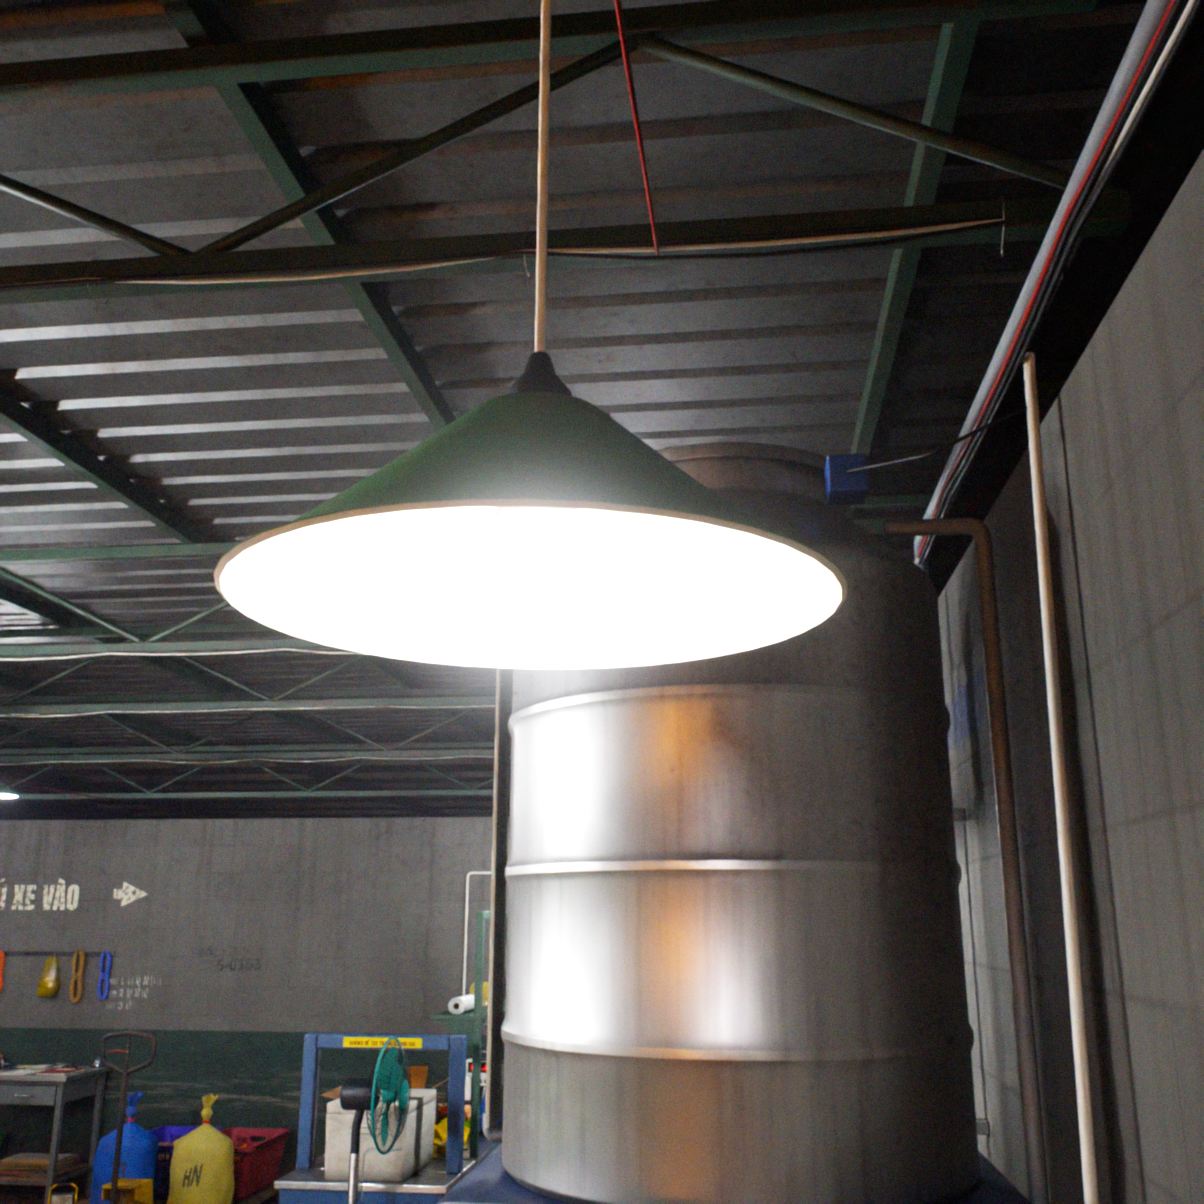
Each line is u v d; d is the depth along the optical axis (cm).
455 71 190.3
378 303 252.5
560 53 170.5
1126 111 115.6
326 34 181.2
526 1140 166.3
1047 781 176.4
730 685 164.1
